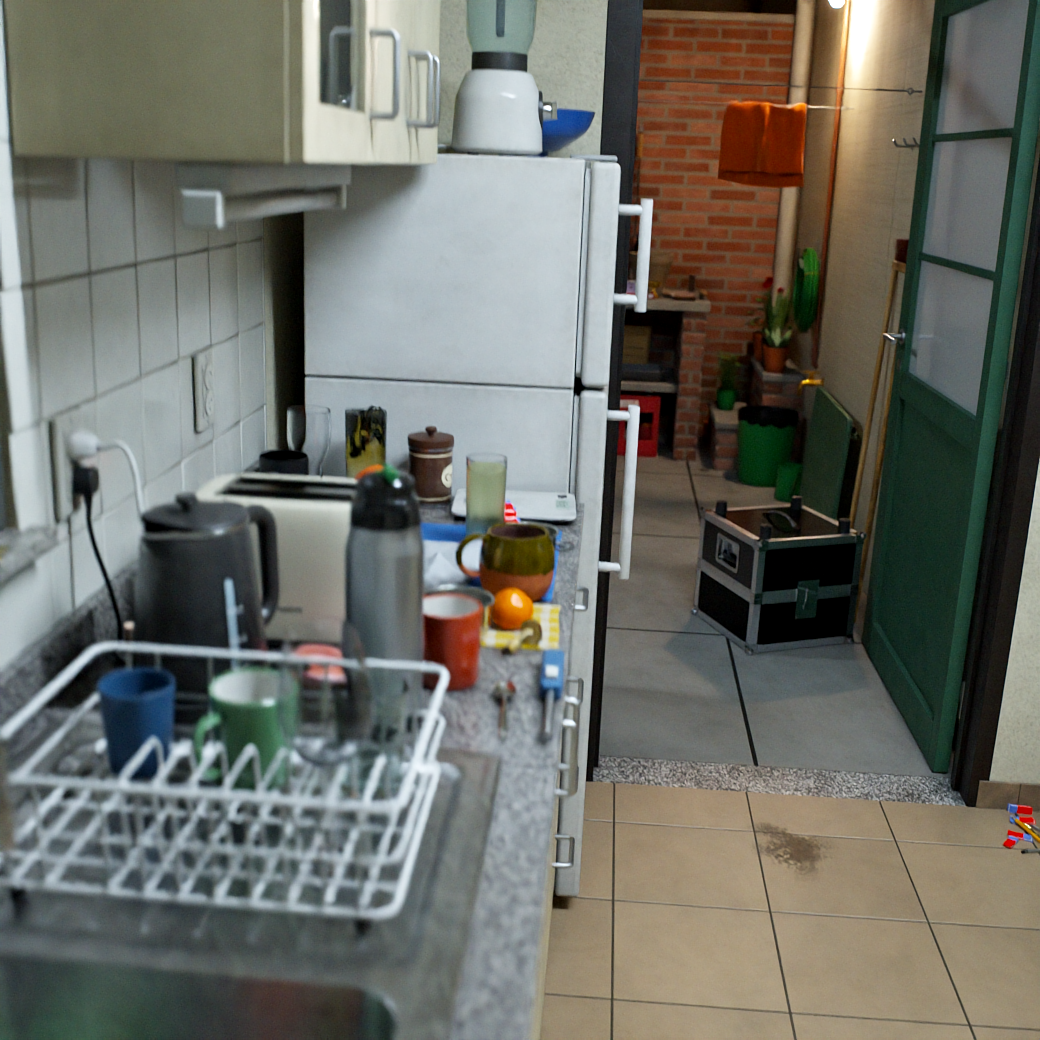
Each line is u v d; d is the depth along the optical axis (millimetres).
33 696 1366
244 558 1383
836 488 4907
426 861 1128
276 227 2346
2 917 1017
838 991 2380
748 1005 2332
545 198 2211
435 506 2267
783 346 6350
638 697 3686
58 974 965
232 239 2064
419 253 2255
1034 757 3059
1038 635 2974
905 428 3809
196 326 1911
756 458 6164
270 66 1239
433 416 2334
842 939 2545
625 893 2684
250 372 2217
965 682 3180
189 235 1853
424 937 1006
